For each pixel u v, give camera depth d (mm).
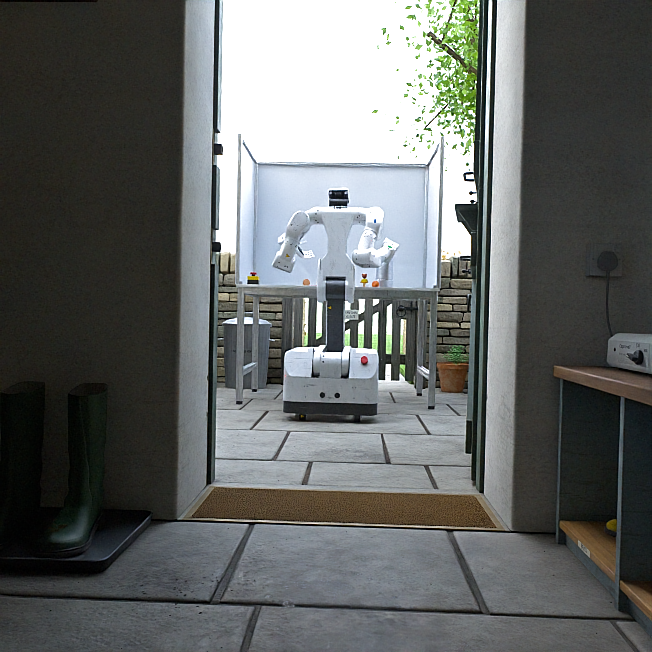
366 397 3383
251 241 4602
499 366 1897
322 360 3413
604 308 1698
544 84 1692
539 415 1710
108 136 1740
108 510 1729
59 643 1091
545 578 1410
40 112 1746
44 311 1757
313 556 1510
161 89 1732
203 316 2017
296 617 1204
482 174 2170
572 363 1704
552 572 1445
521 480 1716
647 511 1250
